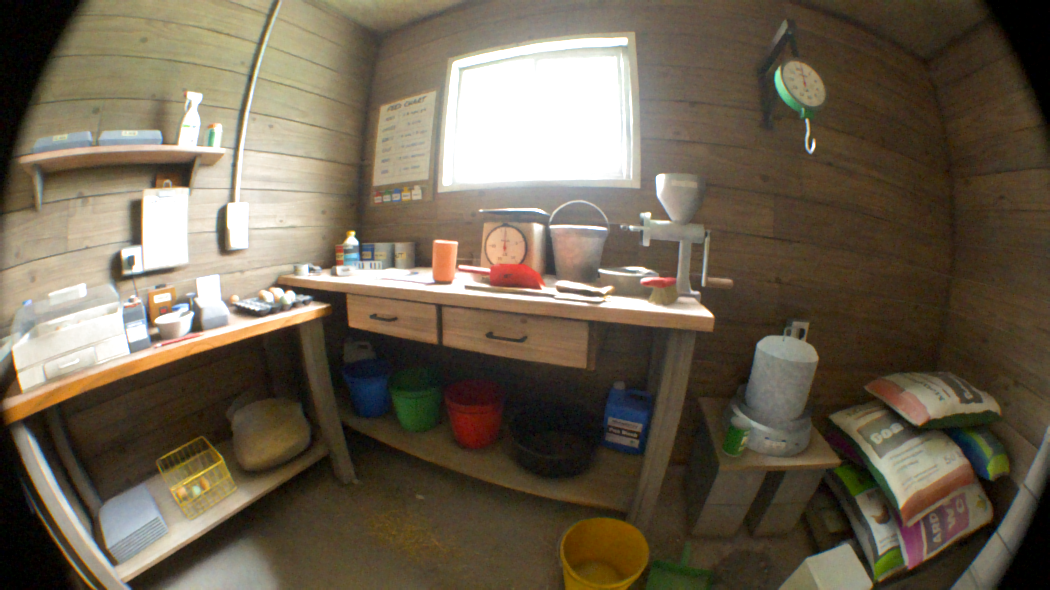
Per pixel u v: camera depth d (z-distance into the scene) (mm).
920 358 778
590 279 1138
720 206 1107
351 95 1411
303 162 1240
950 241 599
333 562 689
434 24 1332
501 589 724
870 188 813
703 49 973
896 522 350
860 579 280
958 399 312
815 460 679
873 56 593
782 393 793
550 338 812
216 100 675
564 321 792
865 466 623
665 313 696
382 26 1341
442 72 1375
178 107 510
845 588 287
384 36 1447
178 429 655
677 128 1101
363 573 686
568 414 1340
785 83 625
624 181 1213
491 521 1026
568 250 1102
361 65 1401
